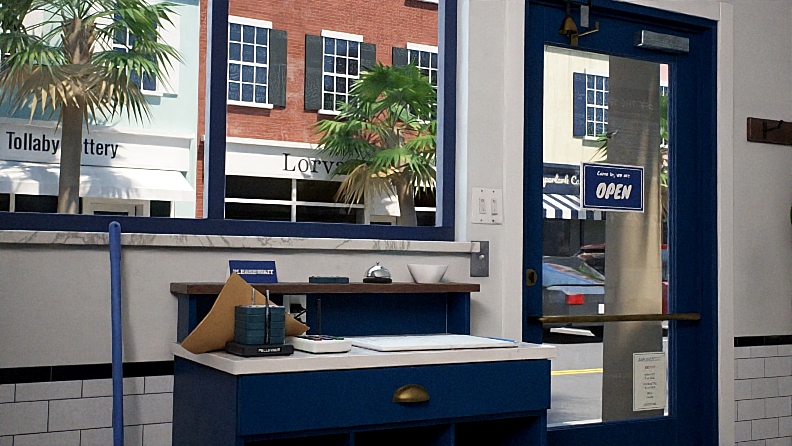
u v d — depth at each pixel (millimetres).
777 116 3647
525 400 2351
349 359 2104
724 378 3425
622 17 3311
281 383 2020
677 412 3409
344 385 2097
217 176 2556
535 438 2416
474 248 2862
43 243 2234
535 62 3131
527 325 3077
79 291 2303
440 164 2945
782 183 3649
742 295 3513
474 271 2895
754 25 3597
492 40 2966
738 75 3542
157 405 2391
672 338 3431
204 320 2067
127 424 2351
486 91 2948
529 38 3122
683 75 3483
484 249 2917
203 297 2430
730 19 3506
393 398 2157
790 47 3699
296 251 2600
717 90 3478
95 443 2311
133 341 2365
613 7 3233
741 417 3486
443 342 2334
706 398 3437
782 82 3668
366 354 2136
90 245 2320
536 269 3104
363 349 2255
